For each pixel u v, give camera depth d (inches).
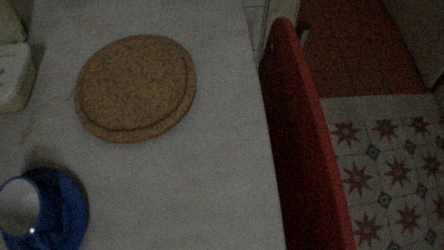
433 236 38.46
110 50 15.03
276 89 16.08
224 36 15.96
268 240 11.31
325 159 11.00
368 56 54.49
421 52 51.07
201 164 12.74
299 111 13.22
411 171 43.73
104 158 12.79
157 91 13.88
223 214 11.79
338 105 49.07
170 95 13.78
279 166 16.38
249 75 14.79
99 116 13.28
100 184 12.25
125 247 11.09
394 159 44.76
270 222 11.64
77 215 11.12
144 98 13.71
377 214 40.75
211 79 14.67
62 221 11.25
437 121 48.10
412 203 41.25
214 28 16.23
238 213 11.81
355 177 43.52
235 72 14.87
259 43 30.44
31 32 16.56
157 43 15.19
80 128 13.44
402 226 39.65
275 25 15.29
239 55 15.36
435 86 51.85
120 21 16.60
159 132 12.94
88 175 12.42
